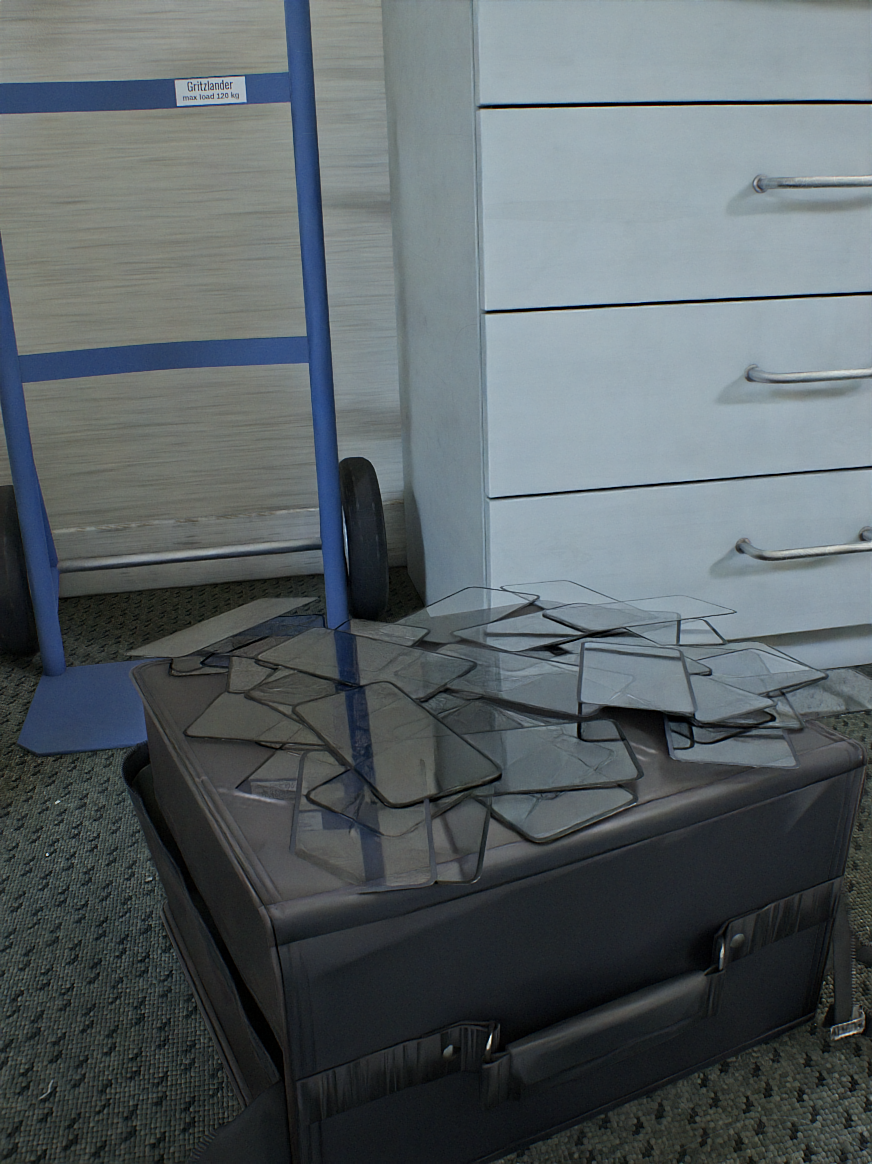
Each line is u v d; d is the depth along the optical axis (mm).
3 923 805
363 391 1470
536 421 964
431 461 1244
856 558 1067
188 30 1293
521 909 523
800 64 907
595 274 932
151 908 819
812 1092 626
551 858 520
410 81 1148
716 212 934
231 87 1087
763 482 1023
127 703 1146
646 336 958
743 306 965
